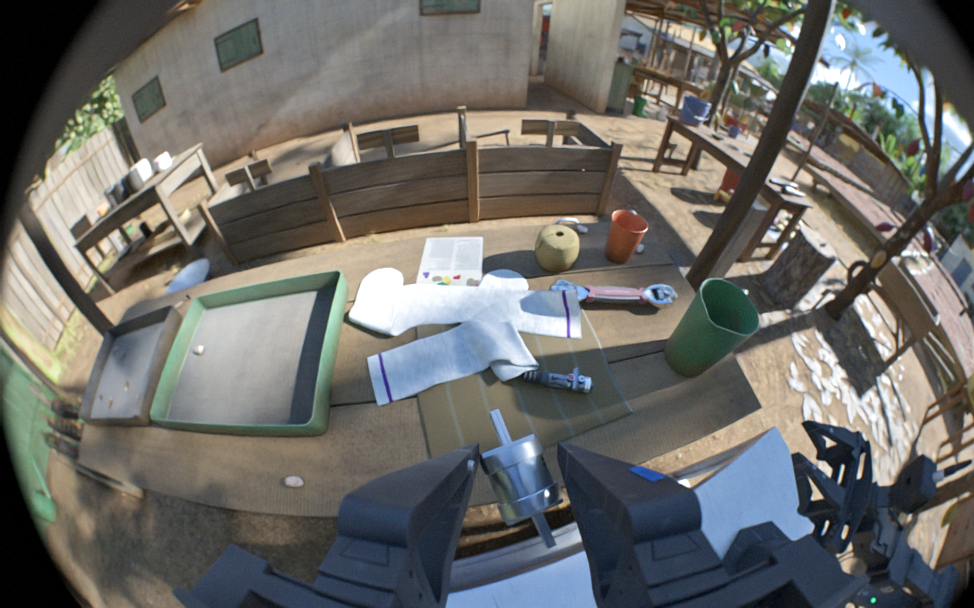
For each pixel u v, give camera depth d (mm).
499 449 122
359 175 1426
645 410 420
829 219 3050
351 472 335
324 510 296
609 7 2769
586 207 1977
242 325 448
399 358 446
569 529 758
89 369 762
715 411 419
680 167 2903
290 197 1374
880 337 1536
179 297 486
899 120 9673
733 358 486
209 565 515
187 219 1594
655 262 638
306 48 2286
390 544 54
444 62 3069
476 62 3164
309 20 1991
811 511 163
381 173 1459
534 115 3635
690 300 572
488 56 3124
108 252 1718
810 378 1266
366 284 538
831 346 1429
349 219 1624
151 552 386
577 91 4471
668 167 2855
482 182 1670
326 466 334
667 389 443
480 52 3056
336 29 2245
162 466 250
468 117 3445
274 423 349
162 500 588
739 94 4586
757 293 1678
